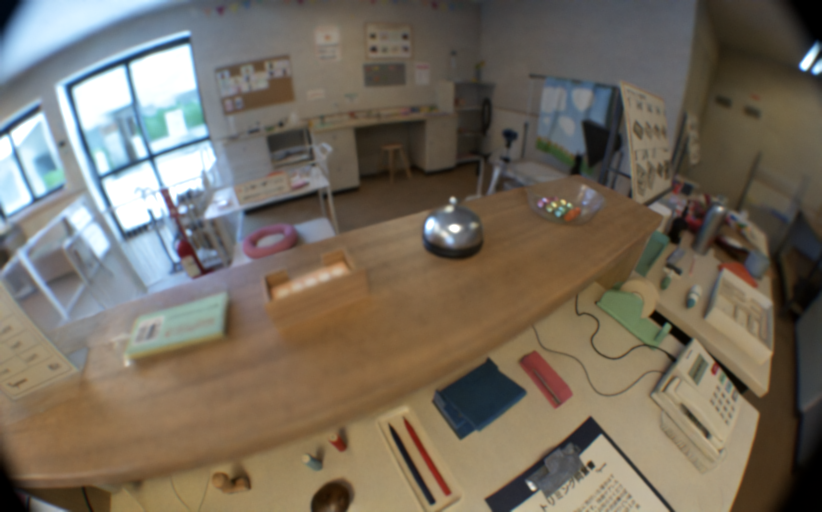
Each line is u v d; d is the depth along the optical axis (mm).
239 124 2480
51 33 641
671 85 1420
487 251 341
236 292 285
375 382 199
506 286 286
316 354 221
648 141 534
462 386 372
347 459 325
